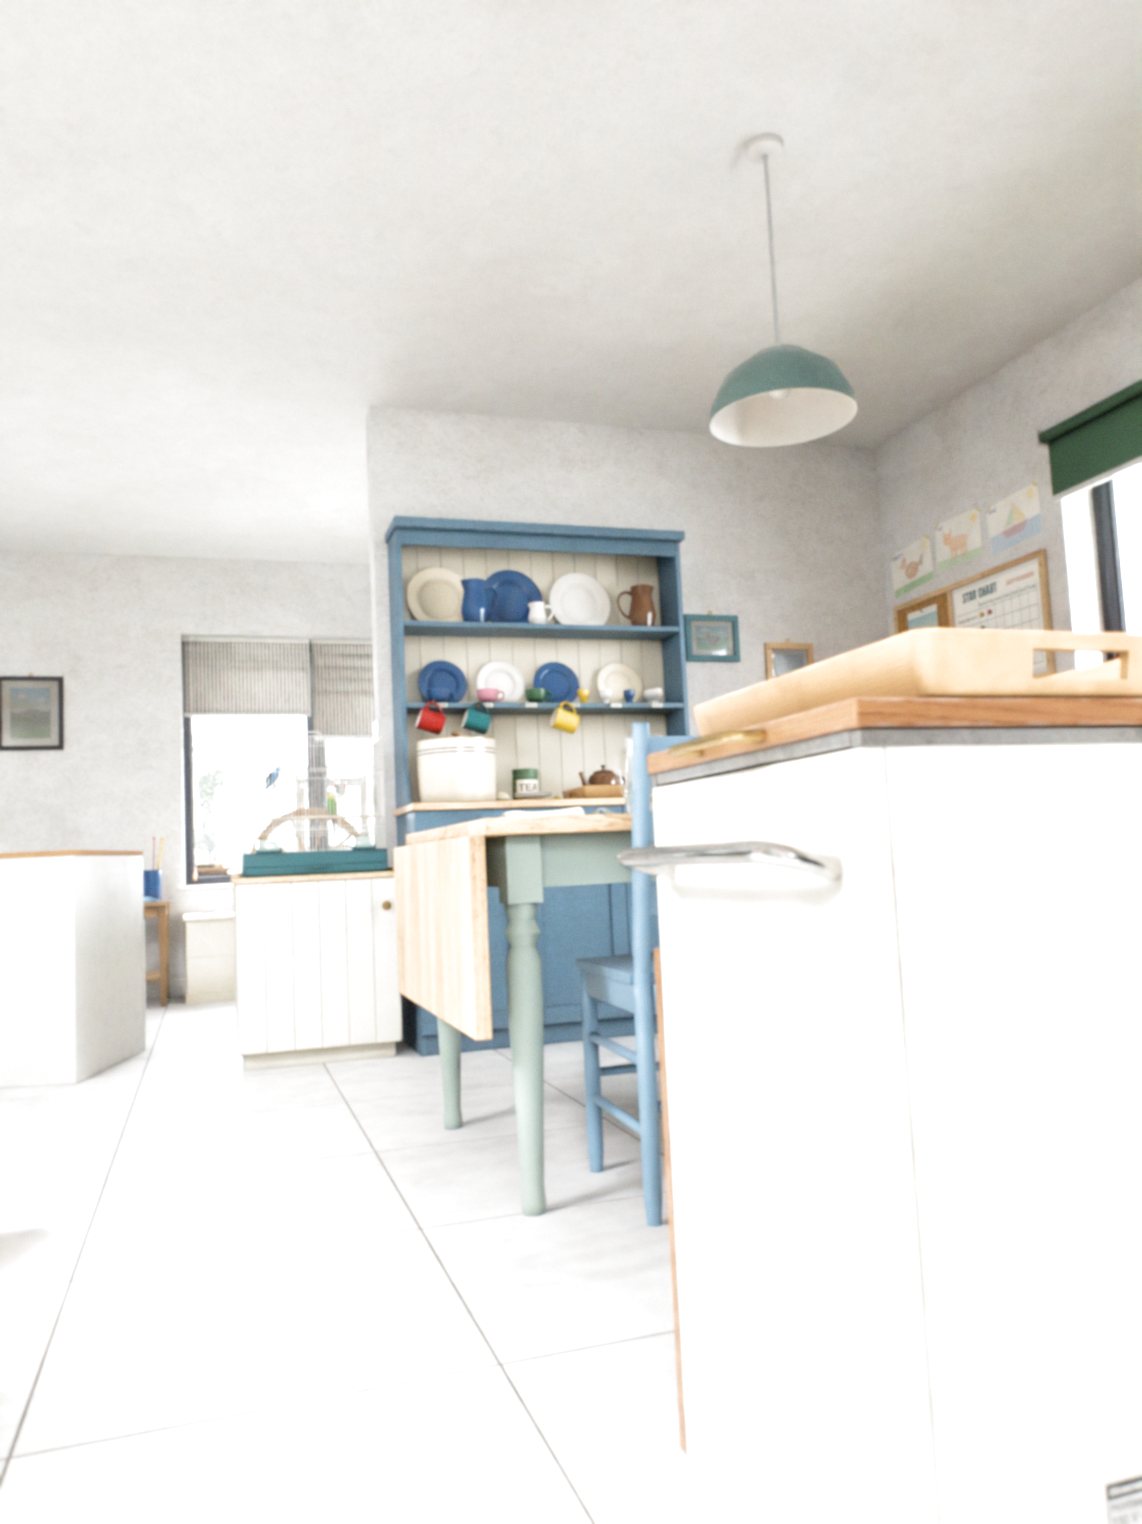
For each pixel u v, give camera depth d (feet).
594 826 7.033
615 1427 4.276
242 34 8.103
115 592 20.826
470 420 15.136
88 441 15.480
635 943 6.679
